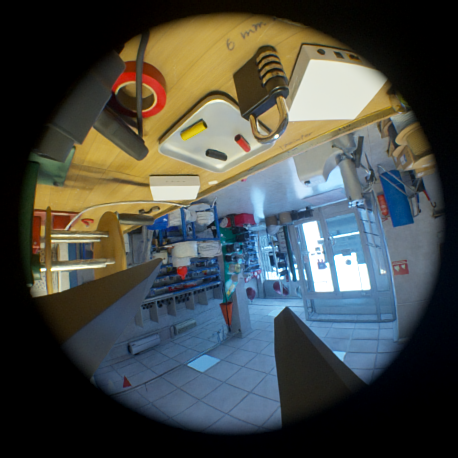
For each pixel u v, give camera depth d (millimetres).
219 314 6863
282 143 336
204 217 3530
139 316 4457
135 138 181
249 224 5223
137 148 189
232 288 4957
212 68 175
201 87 197
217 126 263
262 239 9252
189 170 391
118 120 163
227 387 2873
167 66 164
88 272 4070
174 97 205
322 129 304
